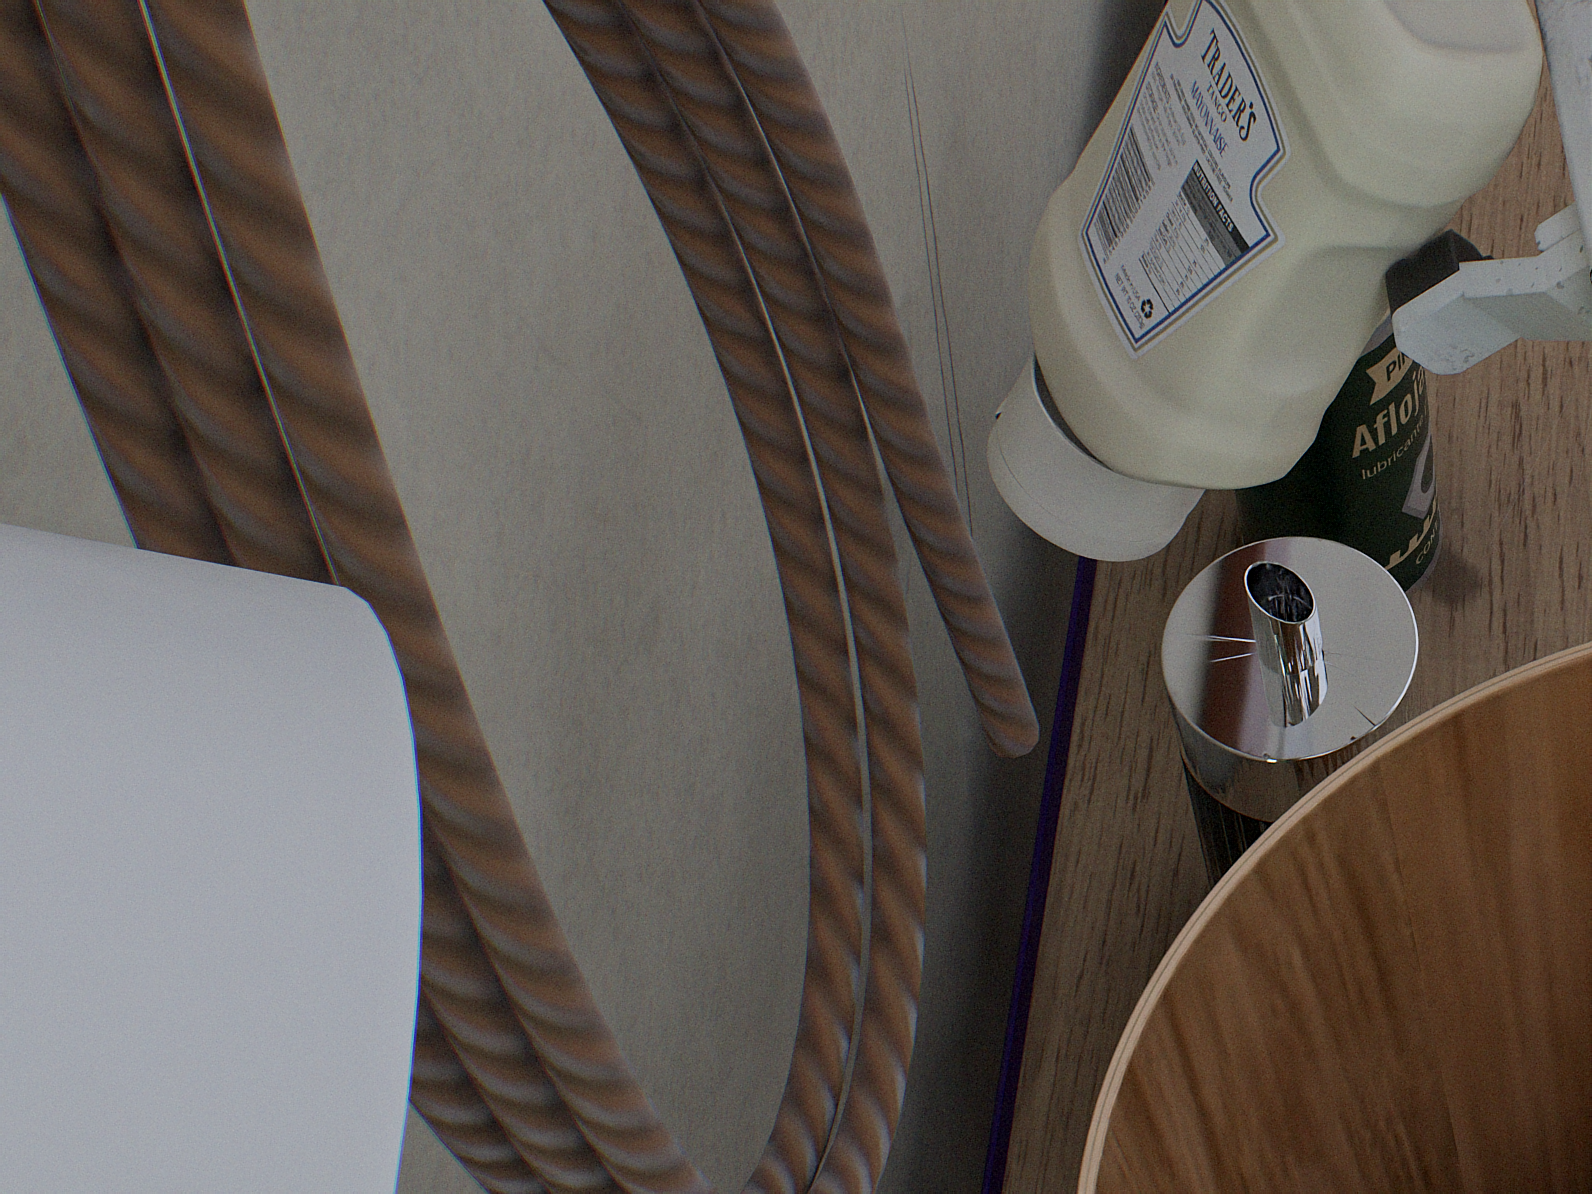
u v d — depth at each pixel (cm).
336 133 64.3
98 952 19.9
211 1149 20.0
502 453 73.0
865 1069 71.6
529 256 74.1
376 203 66.2
